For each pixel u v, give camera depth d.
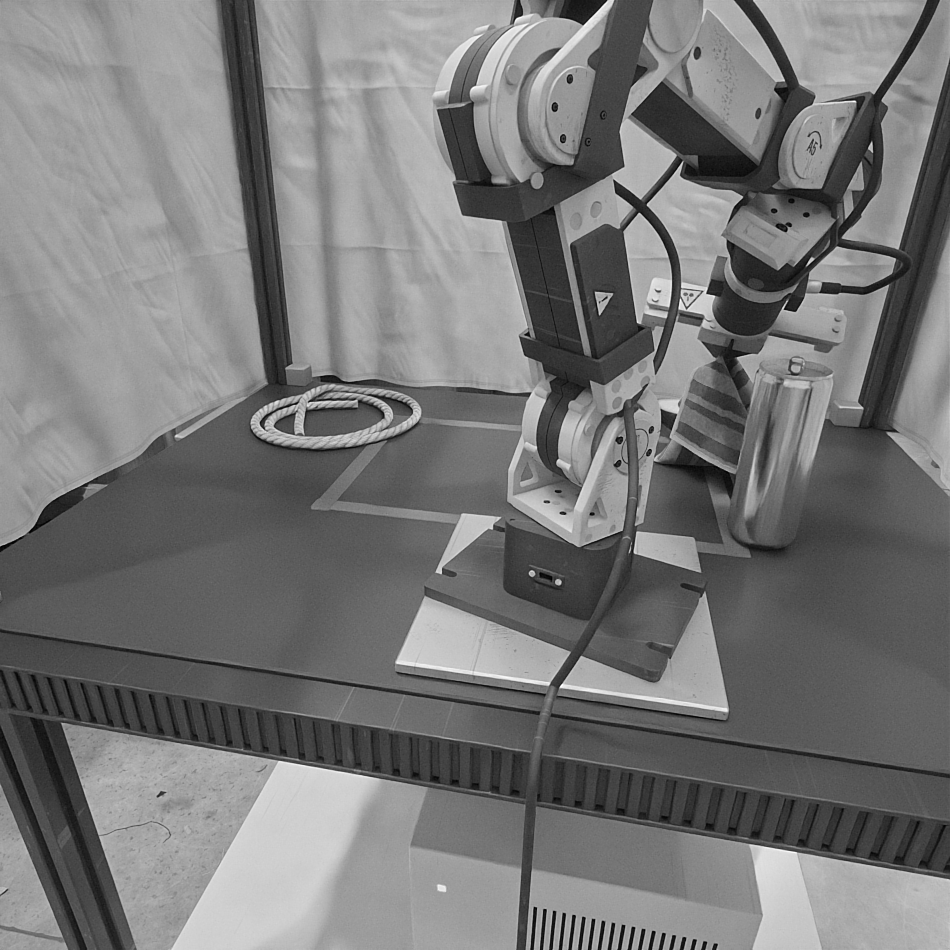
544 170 0.329
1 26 0.541
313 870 0.959
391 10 0.806
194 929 0.883
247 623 0.481
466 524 0.596
